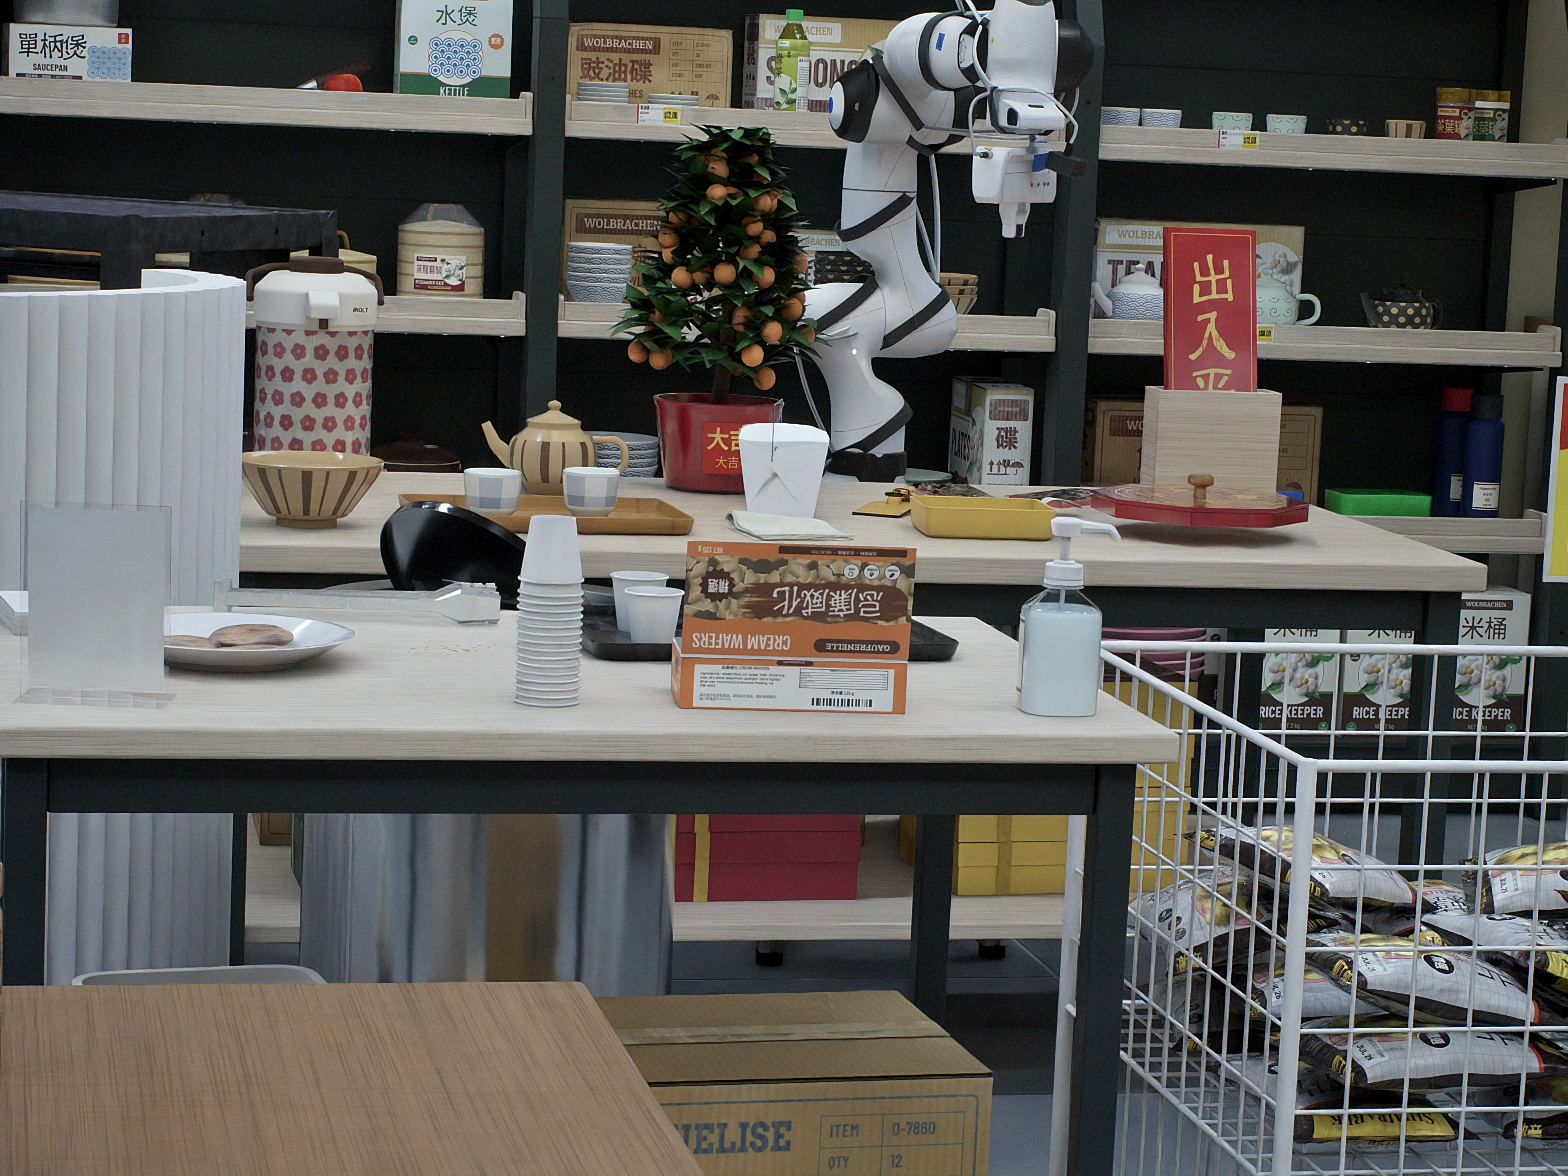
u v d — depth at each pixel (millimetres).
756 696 2818
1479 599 6750
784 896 4673
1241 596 4585
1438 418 6918
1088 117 6397
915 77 5196
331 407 4804
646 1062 2976
